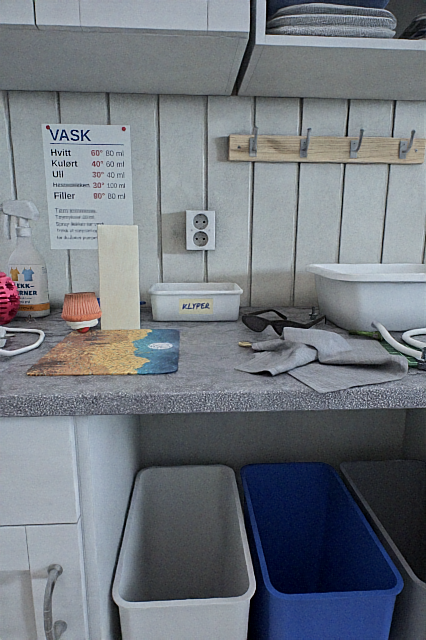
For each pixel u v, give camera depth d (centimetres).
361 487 107.1
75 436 55.5
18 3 65.3
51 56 77.6
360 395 52.7
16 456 53.6
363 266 101.8
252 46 75.5
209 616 66.9
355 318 82.0
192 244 102.4
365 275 76.7
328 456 119.6
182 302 90.2
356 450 119.7
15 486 54.5
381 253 110.6
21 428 52.9
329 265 101.3
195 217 102.8
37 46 73.4
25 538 56.3
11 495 54.8
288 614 67.8
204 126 101.0
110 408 51.0
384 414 117.8
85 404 50.7
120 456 81.0
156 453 116.0
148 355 65.5
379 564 76.6
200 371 58.8
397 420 118.5
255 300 110.5
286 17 71.9
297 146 101.2
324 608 67.9
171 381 54.8
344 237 108.5
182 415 114.0
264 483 105.2
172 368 59.3
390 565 73.0
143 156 101.2
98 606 61.5
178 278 108.0
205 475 103.7
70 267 105.8
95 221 103.6
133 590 82.4
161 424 114.2
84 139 99.4
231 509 96.5
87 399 50.6
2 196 101.1
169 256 106.7
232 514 94.4
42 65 81.8
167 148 101.1
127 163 101.2
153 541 105.8
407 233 109.3
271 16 73.2
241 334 80.2
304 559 109.8
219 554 107.5
